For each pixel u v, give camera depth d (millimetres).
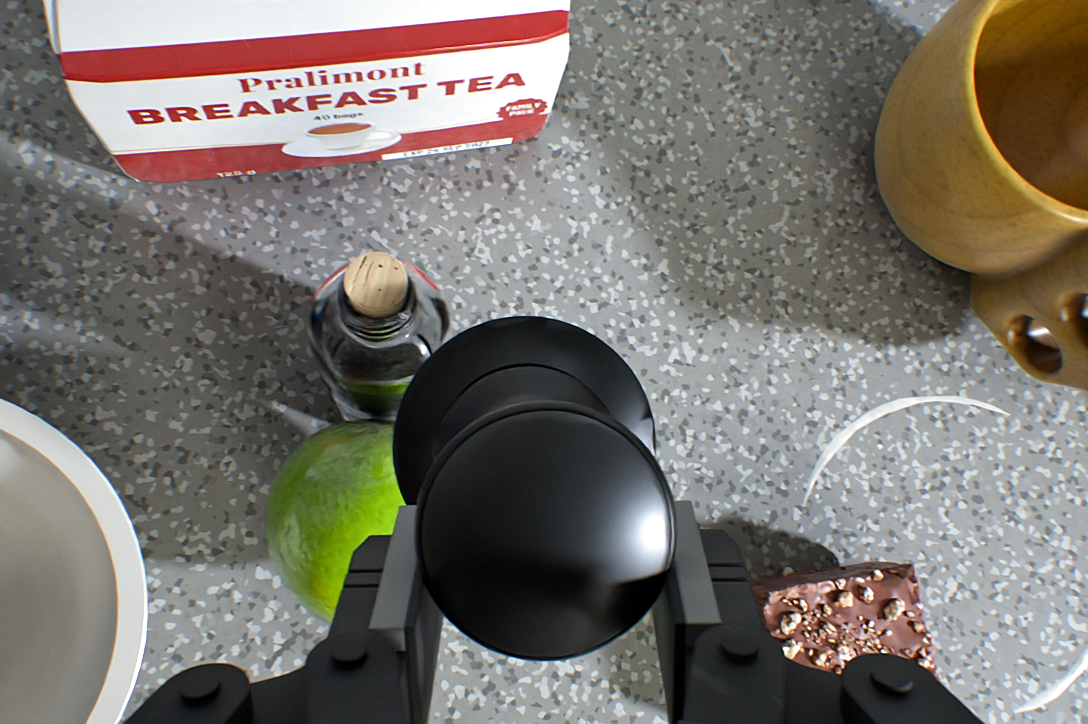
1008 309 358
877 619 337
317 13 297
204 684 141
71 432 346
